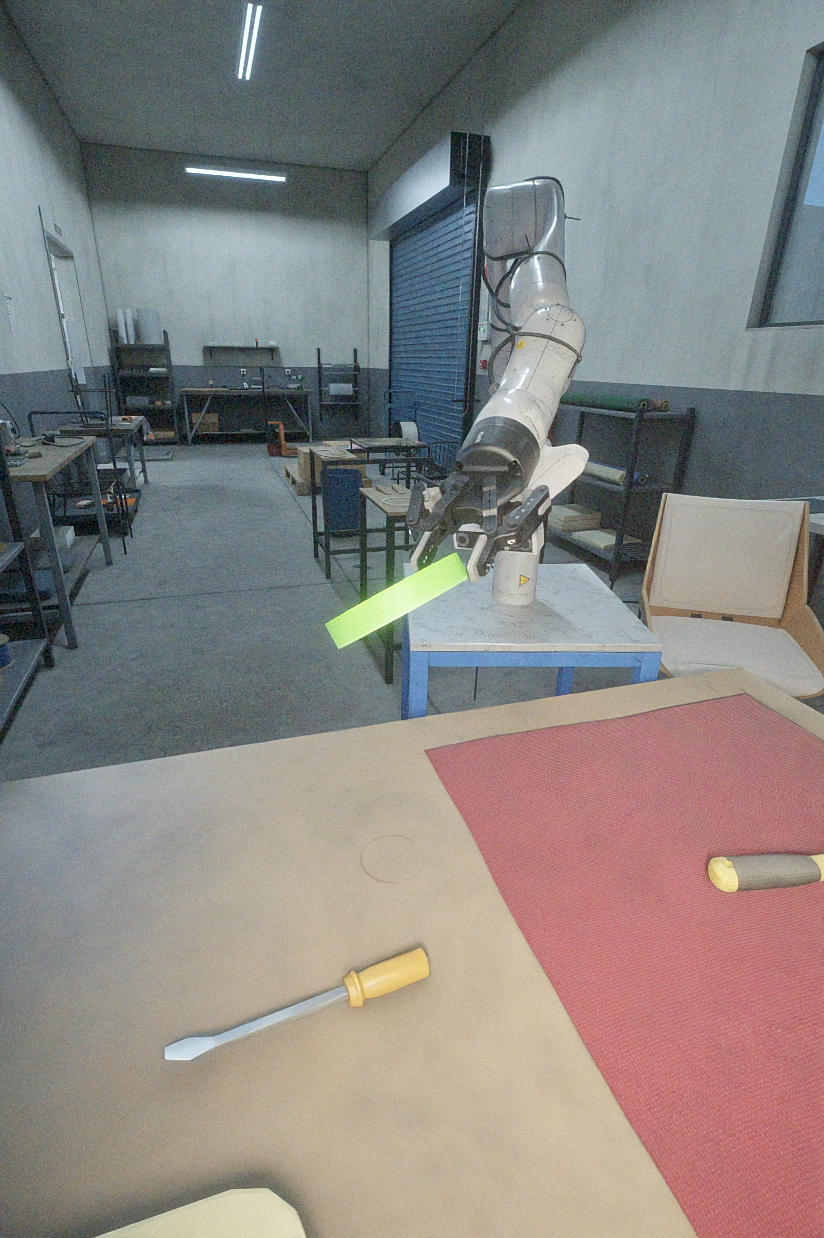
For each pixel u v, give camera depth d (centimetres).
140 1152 39.2
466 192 609.6
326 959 52.0
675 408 386.2
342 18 532.5
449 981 50.3
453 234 665.9
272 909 56.6
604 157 426.1
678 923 55.8
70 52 599.7
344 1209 36.7
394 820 67.8
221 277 962.2
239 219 939.9
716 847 64.6
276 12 524.8
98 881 59.4
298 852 63.2
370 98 694.5
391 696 258.4
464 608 122.8
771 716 88.8
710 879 59.6
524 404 58.3
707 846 64.7
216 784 73.1
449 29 547.5
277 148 864.6
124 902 57.1
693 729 85.5
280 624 326.7
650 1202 37.2
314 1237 35.5
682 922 55.9
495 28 544.6
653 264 391.6
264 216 947.9
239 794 71.5
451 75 635.5
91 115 756.2
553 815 68.8
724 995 49.4
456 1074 43.8
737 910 57.2
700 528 222.1
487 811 69.2
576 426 491.7
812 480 303.0
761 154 311.2
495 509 52.3
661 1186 38.0
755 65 309.4
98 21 543.3
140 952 52.4
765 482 328.9
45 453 316.7
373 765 77.0
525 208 81.1
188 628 320.2
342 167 945.5
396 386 917.1
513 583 123.3
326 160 913.4
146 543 464.6
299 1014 46.2
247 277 972.6
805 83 290.0
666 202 375.7
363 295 1032.5
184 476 727.7
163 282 942.3
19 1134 40.0
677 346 379.2
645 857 63.2
